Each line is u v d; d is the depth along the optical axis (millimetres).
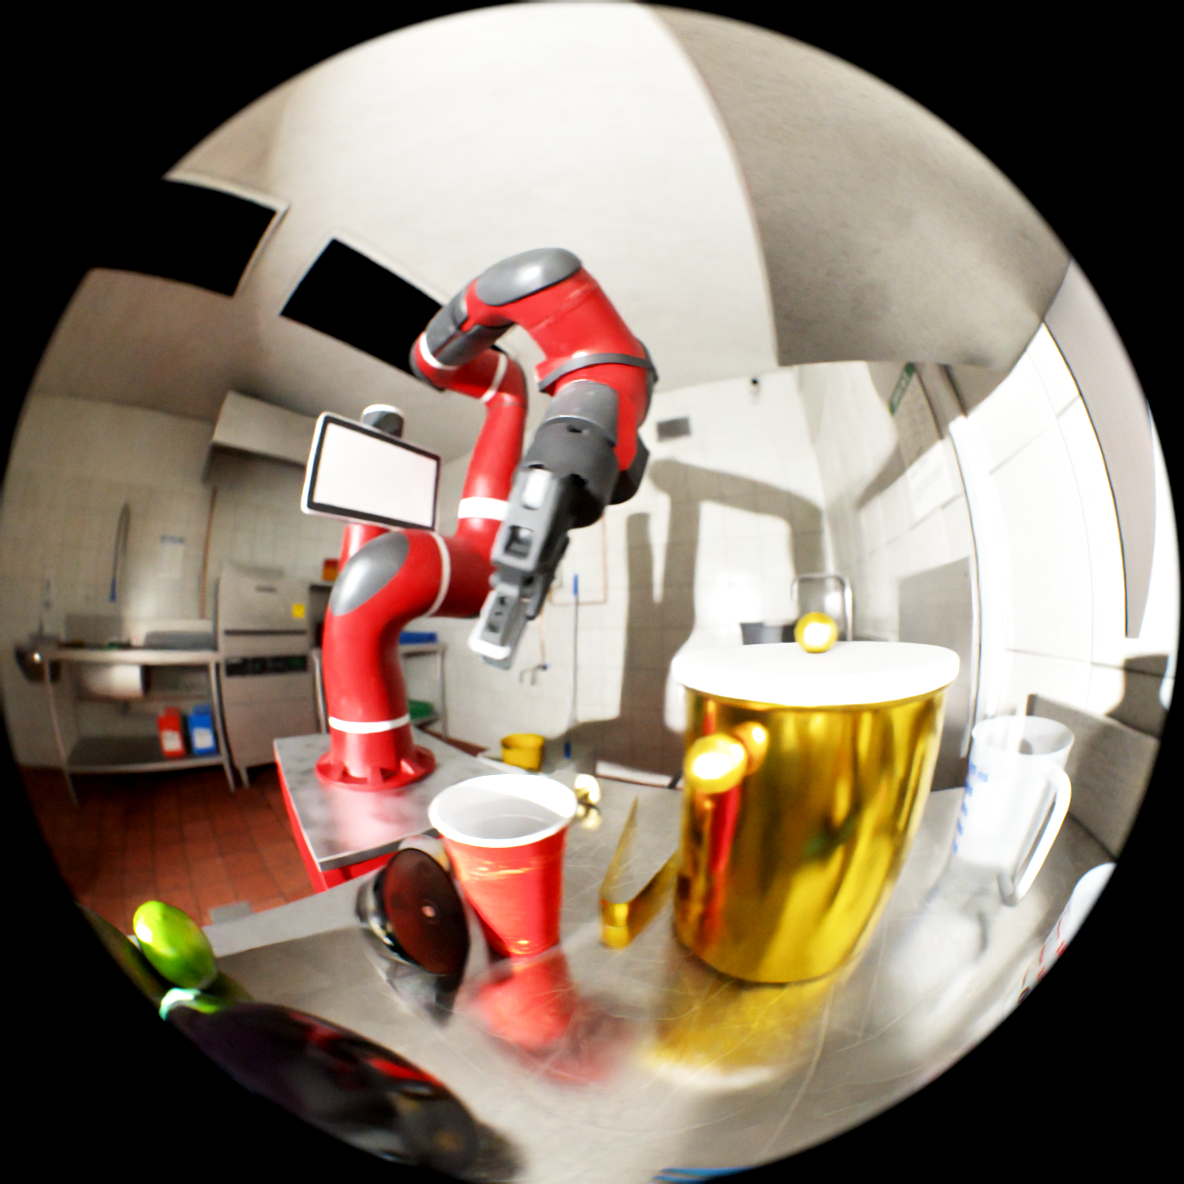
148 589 1224
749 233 862
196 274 423
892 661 123
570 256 216
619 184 712
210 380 1169
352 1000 79
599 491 244
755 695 130
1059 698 133
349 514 466
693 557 2068
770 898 115
